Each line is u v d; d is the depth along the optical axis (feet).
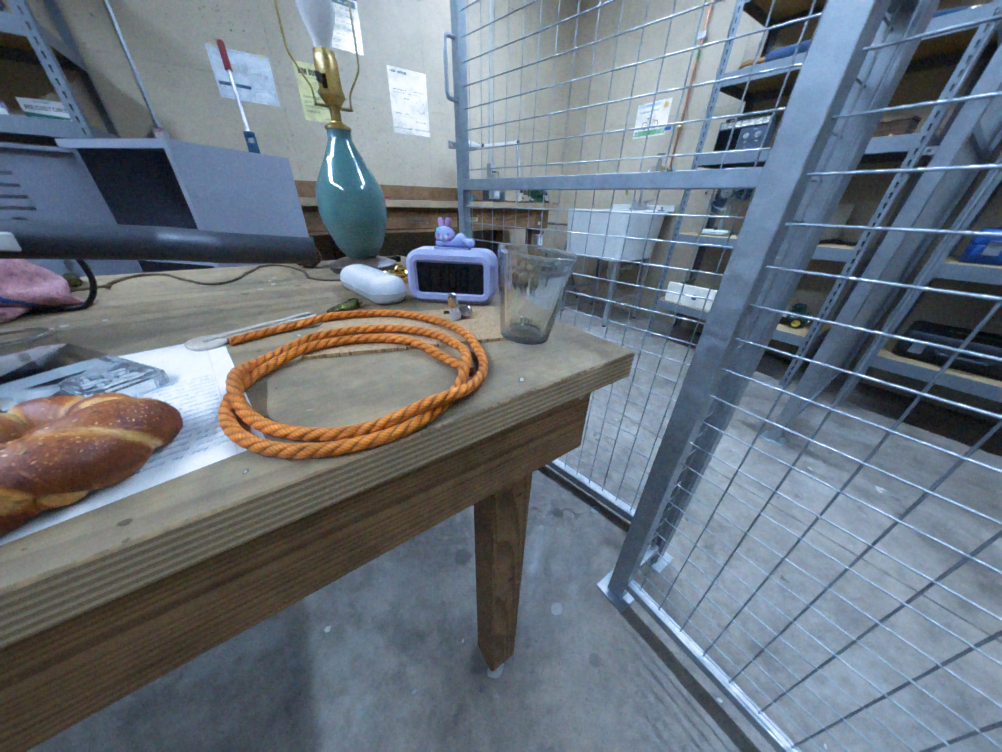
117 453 0.540
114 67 4.984
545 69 8.766
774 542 3.124
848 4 0.944
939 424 4.927
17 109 4.683
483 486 0.981
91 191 3.007
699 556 2.980
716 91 5.540
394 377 0.915
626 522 3.278
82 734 1.931
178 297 1.561
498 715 2.032
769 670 2.263
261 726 1.970
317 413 0.755
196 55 5.371
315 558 0.720
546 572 2.817
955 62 4.462
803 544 3.114
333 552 0.744
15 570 0.432
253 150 4.655
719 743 1.952
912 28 1.156
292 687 2.126
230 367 0.944
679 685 2.179
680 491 2.472
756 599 2.667
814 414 5.084
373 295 1.484
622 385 5.754
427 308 1.501
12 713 0.504
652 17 7.289
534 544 3.044
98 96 4.933
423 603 2.580
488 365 0.996
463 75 2.872
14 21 3.679
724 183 1.792
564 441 1.154
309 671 2.199
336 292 1.714
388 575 2.765
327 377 0.907
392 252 8.487
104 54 4.890
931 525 3.341
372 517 0.768
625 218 7.058
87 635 0.518
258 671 2.194
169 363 0.957
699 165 6.040
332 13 1.650
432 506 0.880
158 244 1.088
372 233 2.079
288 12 5.742
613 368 1.069
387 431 0.656
